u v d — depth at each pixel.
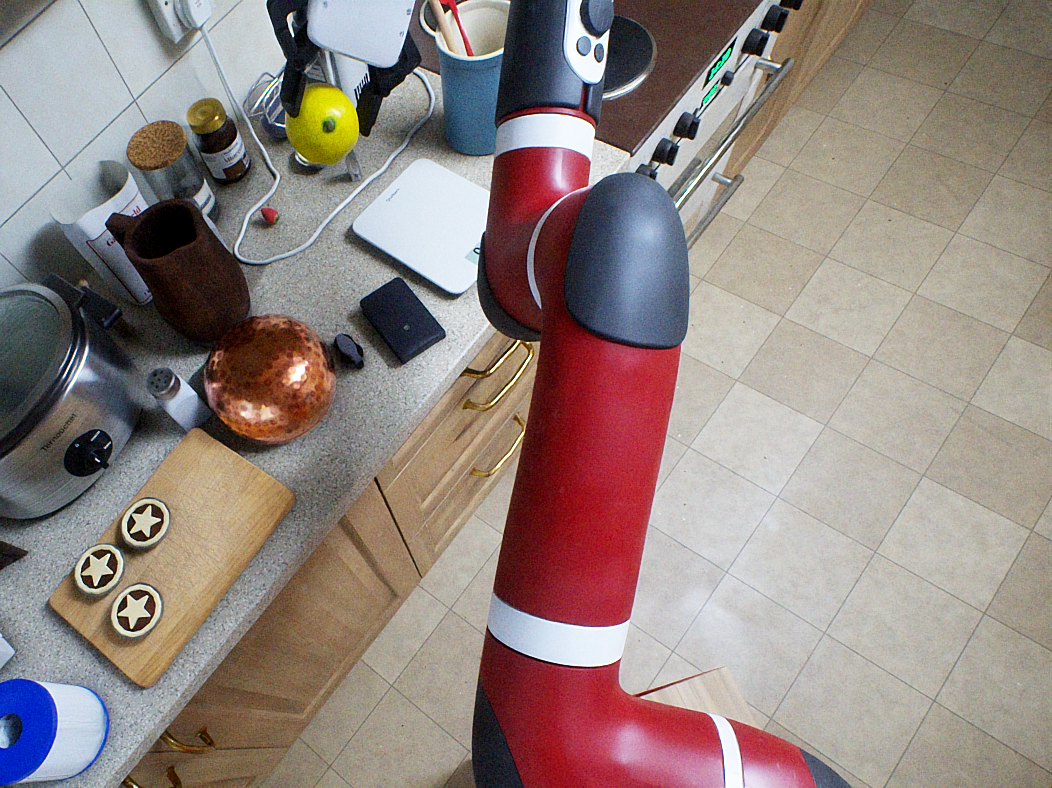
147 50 0.897
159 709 0.747
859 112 1.982
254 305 0.935
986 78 1.950
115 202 0.838
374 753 1.554
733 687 0.800
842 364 1.708
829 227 1.858
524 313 0.521
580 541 0.428
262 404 0.776
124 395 0.838
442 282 0.873
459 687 1.576
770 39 1.150
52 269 0.967
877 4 2.120
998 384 1.623
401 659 1.623
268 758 1.346
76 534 0.848
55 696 0.680
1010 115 1.891
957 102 1.937
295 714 1.346
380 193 0.972
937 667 1.427
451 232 0.901
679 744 0.455
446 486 1.250
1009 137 1.866
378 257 0.929
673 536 1.621
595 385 0.415
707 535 1.608
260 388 0.772
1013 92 1.917
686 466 1.679
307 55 0.581
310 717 1.431
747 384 1.731
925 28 2.054
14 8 0.751
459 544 1.704
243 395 0.776
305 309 0.918
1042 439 1.560
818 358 1.724
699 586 1.569
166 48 0.916
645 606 1.573
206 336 0.876
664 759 0.448
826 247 1.837
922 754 1.374
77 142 0.892
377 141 1.011
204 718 0.939
